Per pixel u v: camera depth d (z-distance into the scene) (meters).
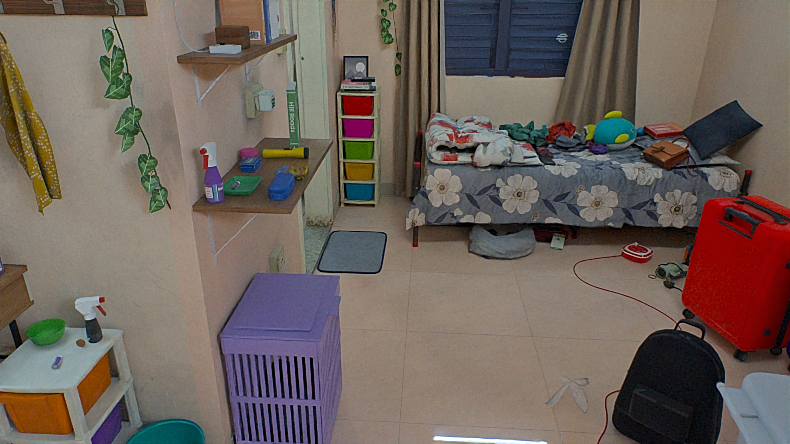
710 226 2.599
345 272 3.256
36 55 1.415
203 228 1.652
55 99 1.457
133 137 1.408
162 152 1.496
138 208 1.567
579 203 3.368
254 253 2.156
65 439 1.540
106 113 1.463
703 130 3.405
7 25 1.390
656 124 3.748
